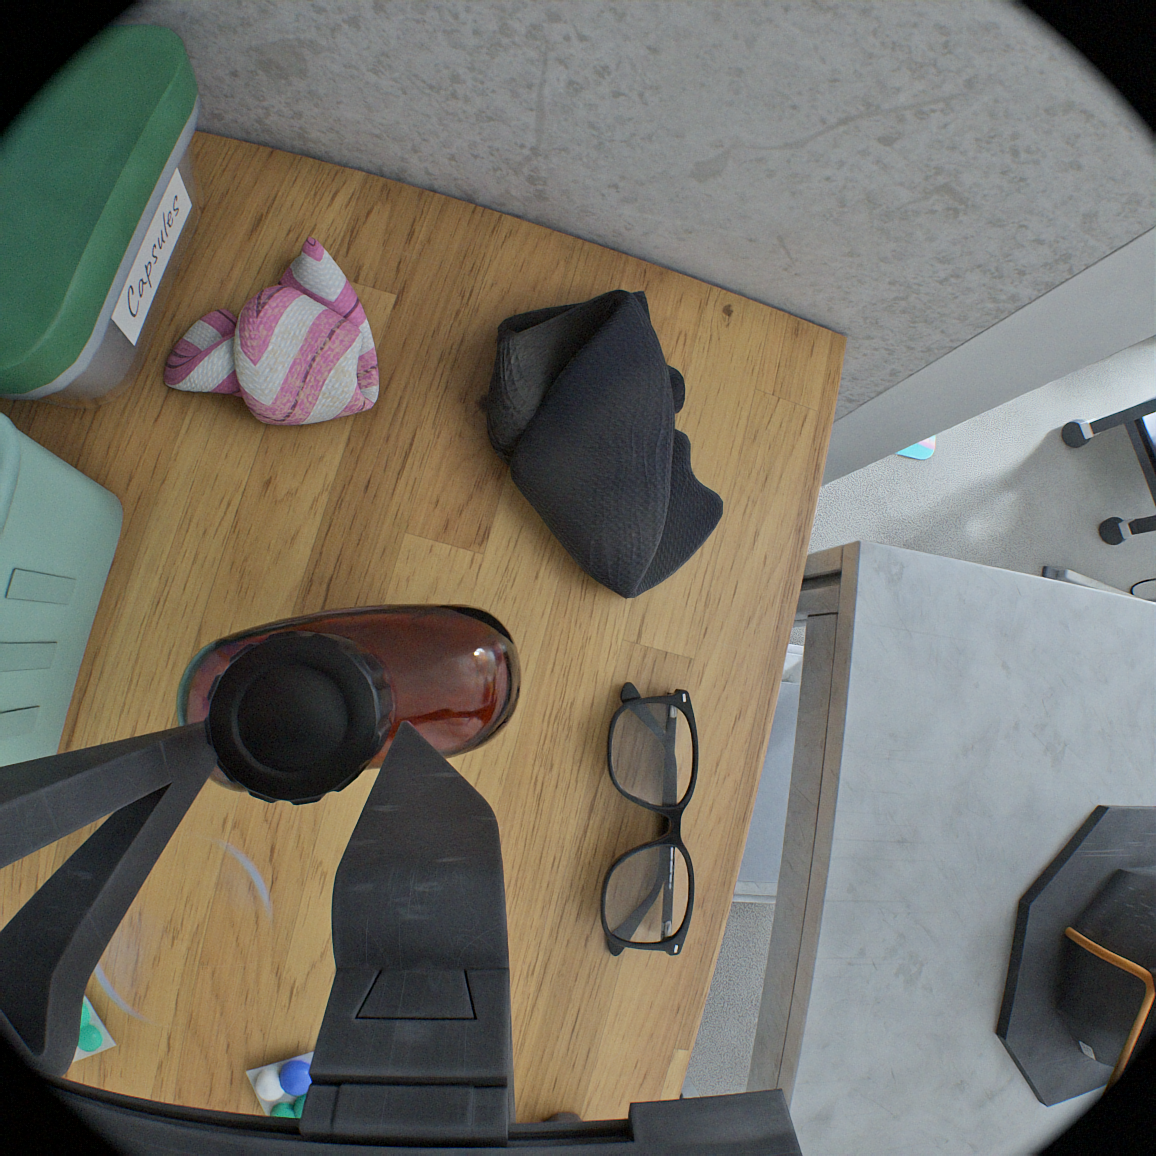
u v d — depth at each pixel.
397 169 0.338
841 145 0.254
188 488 0.309
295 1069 0.277
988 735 0.352
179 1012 0.282
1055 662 0.366
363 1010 0.061
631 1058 0.319
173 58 0.234
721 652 0.350
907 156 0.249
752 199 0.300
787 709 1.042
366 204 0.339
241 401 0.318
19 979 0.086
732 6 0.206
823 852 0.333
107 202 0.224
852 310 0.362
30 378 0.226
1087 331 0.313
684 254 0.355
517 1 0.223
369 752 0.113
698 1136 0.052
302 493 0.319
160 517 0.305
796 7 0.199
